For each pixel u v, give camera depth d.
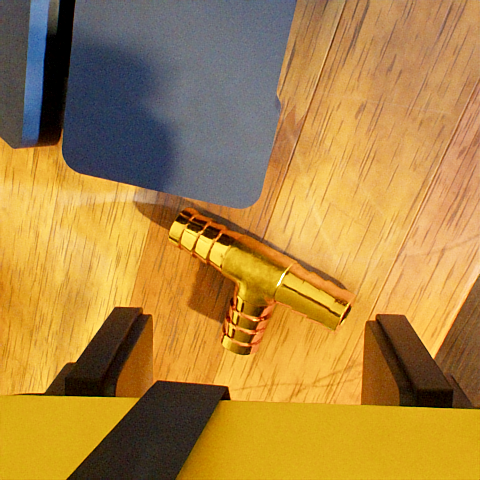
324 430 0.063
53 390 0.121
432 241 0.215
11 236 0.302
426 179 0.210
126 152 0.218
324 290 0.225
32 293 0.307
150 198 0.260
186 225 0.240
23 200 0.291
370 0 0.201
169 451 0.054
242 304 0.237
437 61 0.198
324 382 0.250
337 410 0.067
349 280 0.232
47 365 0.318
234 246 0.234
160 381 0.071
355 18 0.204
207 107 0.209
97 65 0.207
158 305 0.275
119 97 0.211
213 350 0.269
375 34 0.203
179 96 0.209
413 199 0.214
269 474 0.055
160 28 0.201
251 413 0.066
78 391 0.106
